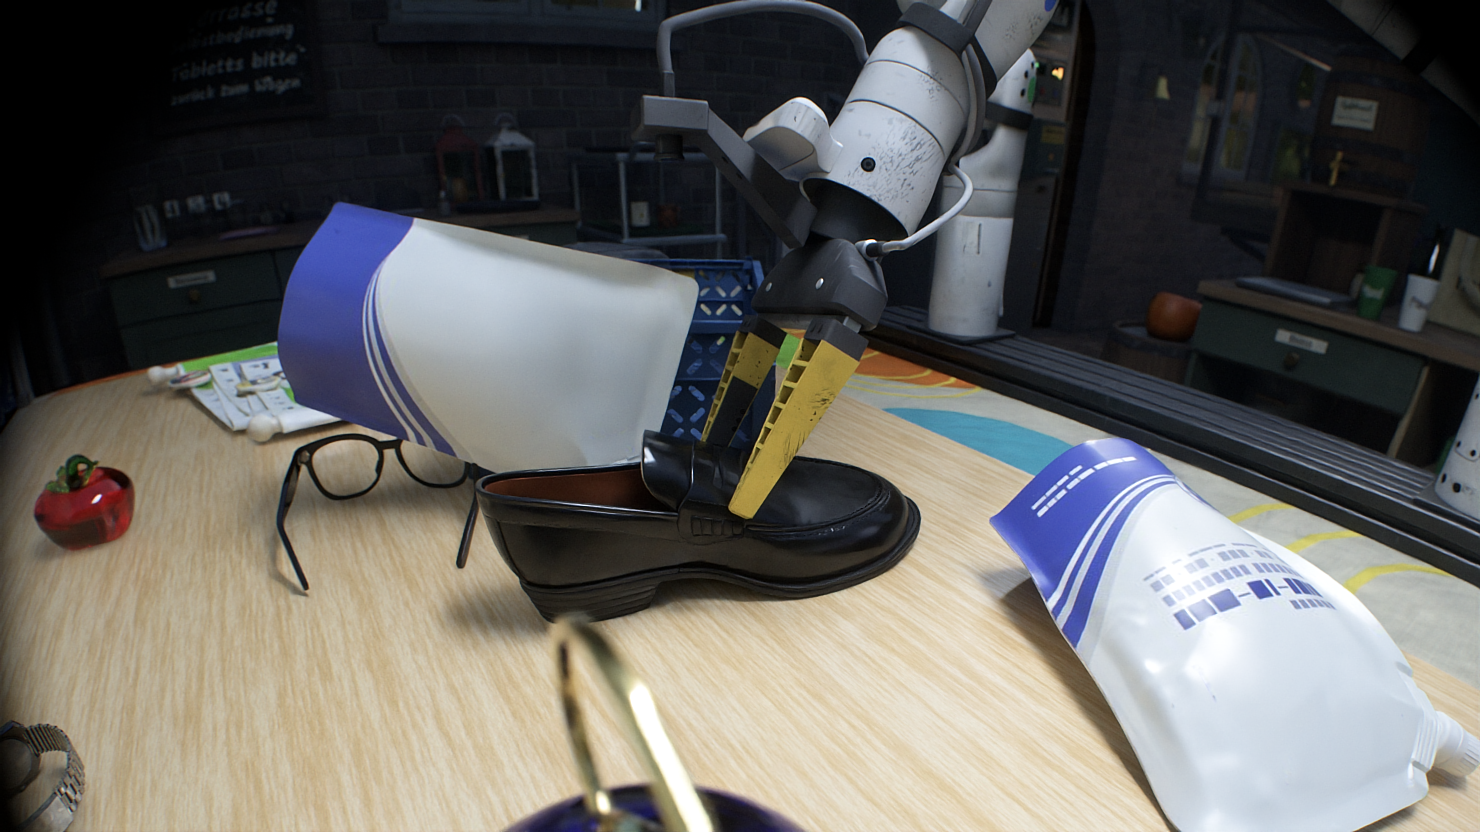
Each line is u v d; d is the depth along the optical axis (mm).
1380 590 491
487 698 362
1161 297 2189
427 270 449
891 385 862
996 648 414
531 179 2551
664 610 435
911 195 396
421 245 454
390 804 301
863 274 368
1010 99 752
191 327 1892
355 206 448
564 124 2713
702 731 348
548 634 411
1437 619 460
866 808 312
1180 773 310
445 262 456
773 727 353
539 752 332
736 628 422
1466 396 1767
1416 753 309
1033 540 432
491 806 304
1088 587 385
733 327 539
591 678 379
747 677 384
